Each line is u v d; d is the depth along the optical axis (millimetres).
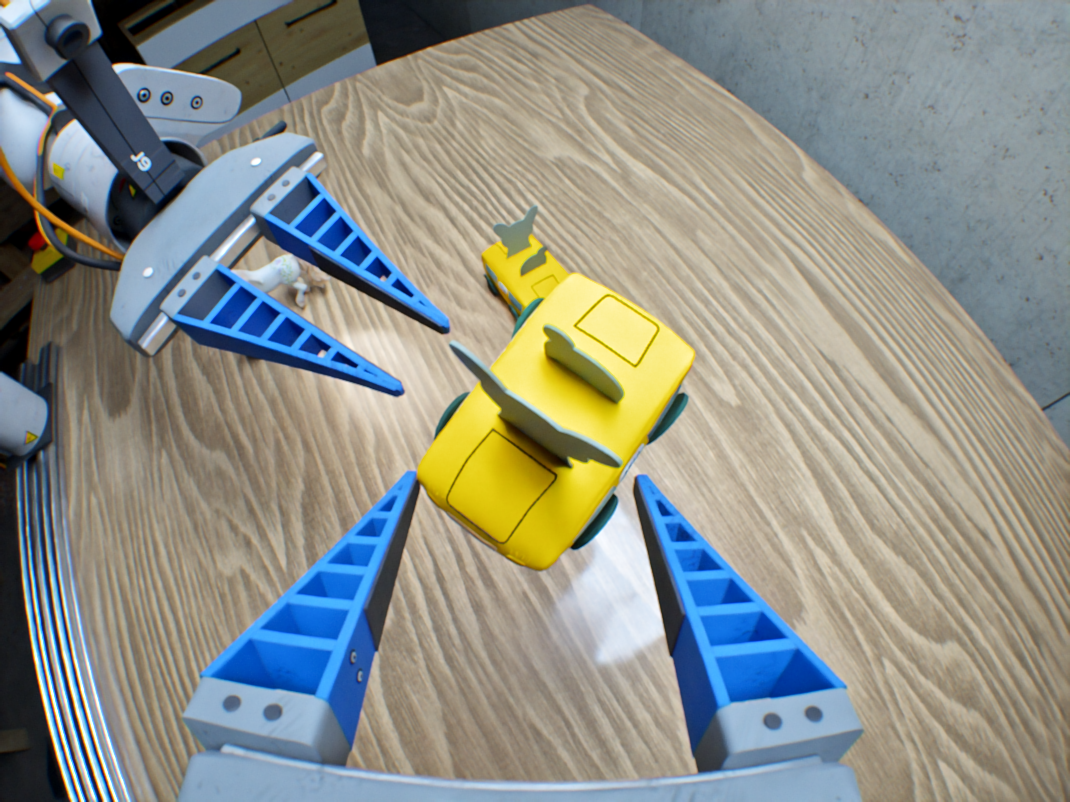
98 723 375
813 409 512
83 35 130
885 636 402
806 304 572
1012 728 333
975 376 514
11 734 921
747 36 813
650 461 500
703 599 144
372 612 133
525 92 789
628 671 415
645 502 181
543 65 829
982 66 453
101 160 208
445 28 2239
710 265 603
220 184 227
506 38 887
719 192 660
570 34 884
